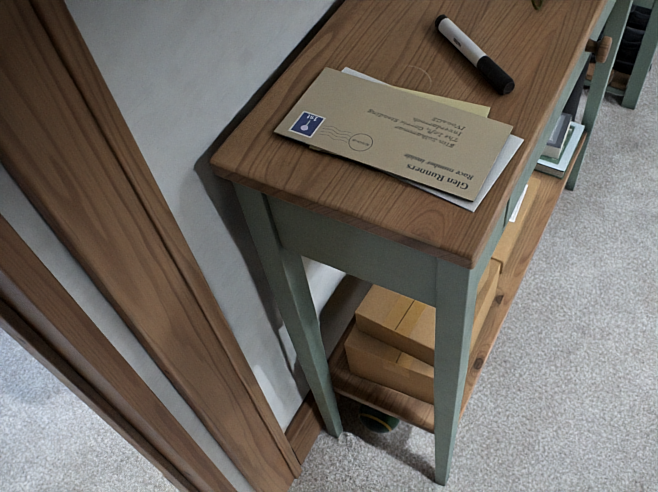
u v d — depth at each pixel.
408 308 1.051
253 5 0.666
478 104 0.693
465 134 0.659
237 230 0.792
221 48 0.643
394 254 0.677
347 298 1.254
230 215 0.766
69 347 0.603
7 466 1.292
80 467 1.292
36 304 0.533
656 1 1.578
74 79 0.468
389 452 1.313
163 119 0.602
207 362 0.797
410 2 0.787
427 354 1.035
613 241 1.600
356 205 0.617
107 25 0.506
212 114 0.667
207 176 0.697
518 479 1.286
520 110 0.688
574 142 1.452
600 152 1.759
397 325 1.034
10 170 0.463
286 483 1.244
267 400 1.066
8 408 1.356
